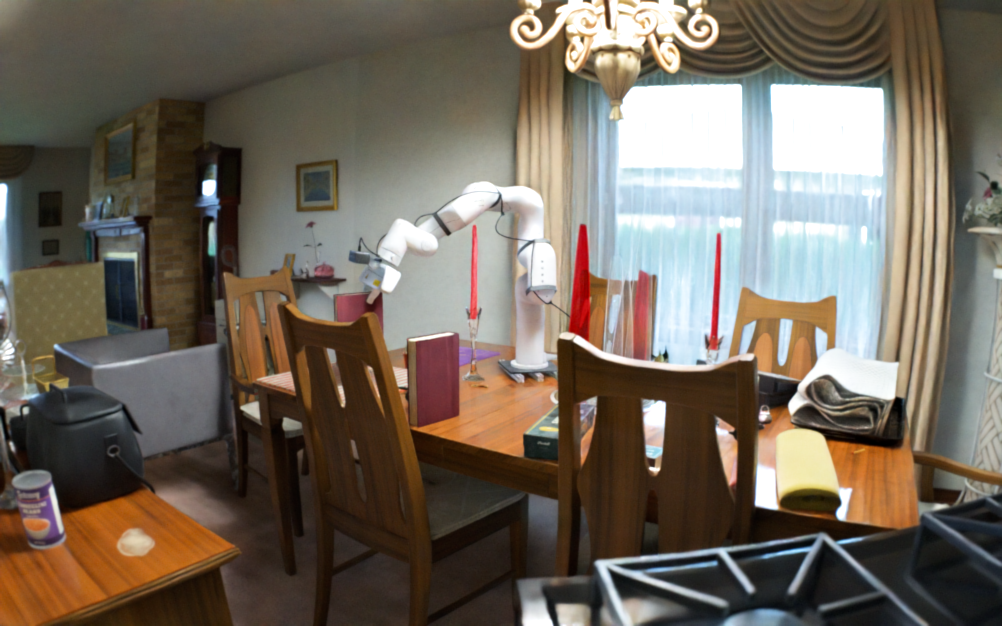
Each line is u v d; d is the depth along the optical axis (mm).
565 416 1182
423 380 1535
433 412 1572
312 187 4329
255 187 4712
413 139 3818
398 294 4032
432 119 3724
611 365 1090
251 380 2584
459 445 1451
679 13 1608
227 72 4080
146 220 4770
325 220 4311
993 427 1978
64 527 825
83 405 944
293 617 1776
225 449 3222
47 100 3892
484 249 3648
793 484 1072
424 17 3210
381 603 1913
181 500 2525
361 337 1384
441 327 3883
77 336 3595
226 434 2634
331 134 4191
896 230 2233
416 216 3877
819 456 1192
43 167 6087
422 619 1527
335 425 1582
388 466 1508
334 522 1704
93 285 3662
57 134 5409
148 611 736
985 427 2029
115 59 3255
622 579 498
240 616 1734
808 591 511
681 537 1142
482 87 3513
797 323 2032
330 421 1592
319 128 4249
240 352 2542
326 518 1733
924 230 2222
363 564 2162
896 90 2152
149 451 2279
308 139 4322
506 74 3420
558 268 3080
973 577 472
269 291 2715
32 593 620
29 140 5412
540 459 1345
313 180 4313
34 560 702
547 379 2054
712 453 1053
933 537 569
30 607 588
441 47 3624
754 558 571
